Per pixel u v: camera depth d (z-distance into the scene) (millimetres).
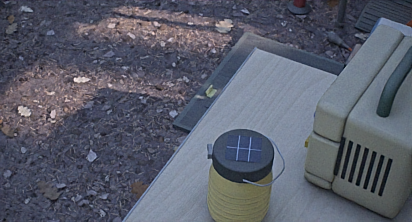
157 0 2691
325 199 1096
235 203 999
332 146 1036
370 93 1024
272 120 1218
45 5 2644
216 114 1224
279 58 1339
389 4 2679
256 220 1034
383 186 1022
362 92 1029
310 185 1115
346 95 1018
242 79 1292
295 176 1128
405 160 974
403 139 962
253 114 1227
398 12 2641
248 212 1014
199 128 1198
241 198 991
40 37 2508
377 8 2650
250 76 1298
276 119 1220
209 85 2331
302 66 1325
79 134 2173
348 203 1091
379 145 985
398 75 981
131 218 1056
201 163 1141
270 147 995
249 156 980
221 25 2588
